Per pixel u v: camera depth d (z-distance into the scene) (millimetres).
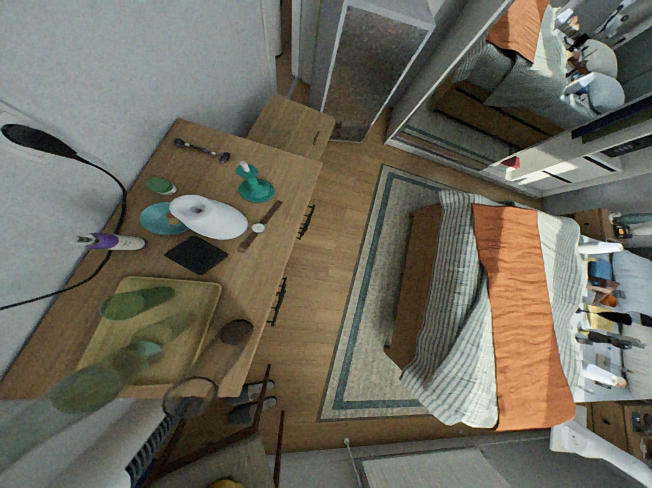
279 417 1064
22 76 235
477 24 861
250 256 454
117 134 361
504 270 902
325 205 1395
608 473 1272
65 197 318
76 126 300
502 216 1014
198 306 400
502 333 843
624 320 995
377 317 1341
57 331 338
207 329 397
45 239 312
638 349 1126
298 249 1275
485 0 866
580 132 1386
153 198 419
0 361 310
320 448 1093
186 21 416
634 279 1227
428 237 1263
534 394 831
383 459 1041
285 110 779
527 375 840
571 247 1131
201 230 336
